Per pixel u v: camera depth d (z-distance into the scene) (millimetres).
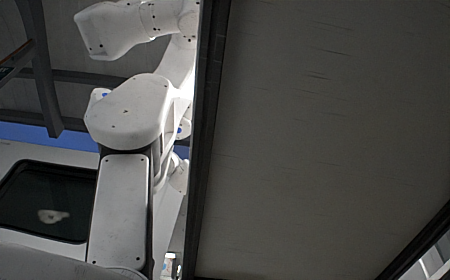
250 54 547
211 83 542
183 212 2698
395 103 616
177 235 2933
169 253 3111
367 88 593
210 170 741
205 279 1093
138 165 643
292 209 844
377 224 889
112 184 596
